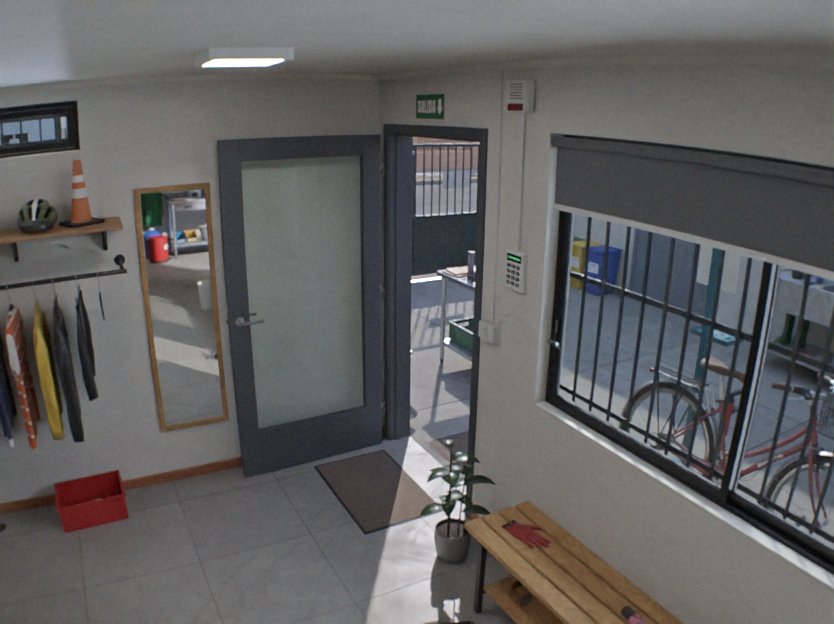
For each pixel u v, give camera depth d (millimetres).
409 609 2854
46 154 2992
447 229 8501
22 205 3001
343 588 2984
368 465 4080
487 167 2937
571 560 2520
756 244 1776
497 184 2871
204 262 3563
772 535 1882
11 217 2989
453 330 5629
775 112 1624
